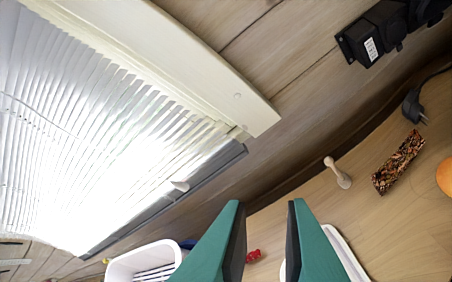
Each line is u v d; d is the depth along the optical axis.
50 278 1.246
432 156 0.223
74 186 0.344
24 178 0.296
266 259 0.369
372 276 0.218
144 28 0.217
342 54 0.312
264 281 0.347
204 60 0.261
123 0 0.185
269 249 0.376
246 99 0.314
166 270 0.515
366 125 0.456
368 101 0.401
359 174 0.322
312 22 0.268
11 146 0.245
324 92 0.363
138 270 0.547
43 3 0.173
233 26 0.260
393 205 0.250
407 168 0.252
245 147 0.353
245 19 0.255
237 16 0.251
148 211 0.430
